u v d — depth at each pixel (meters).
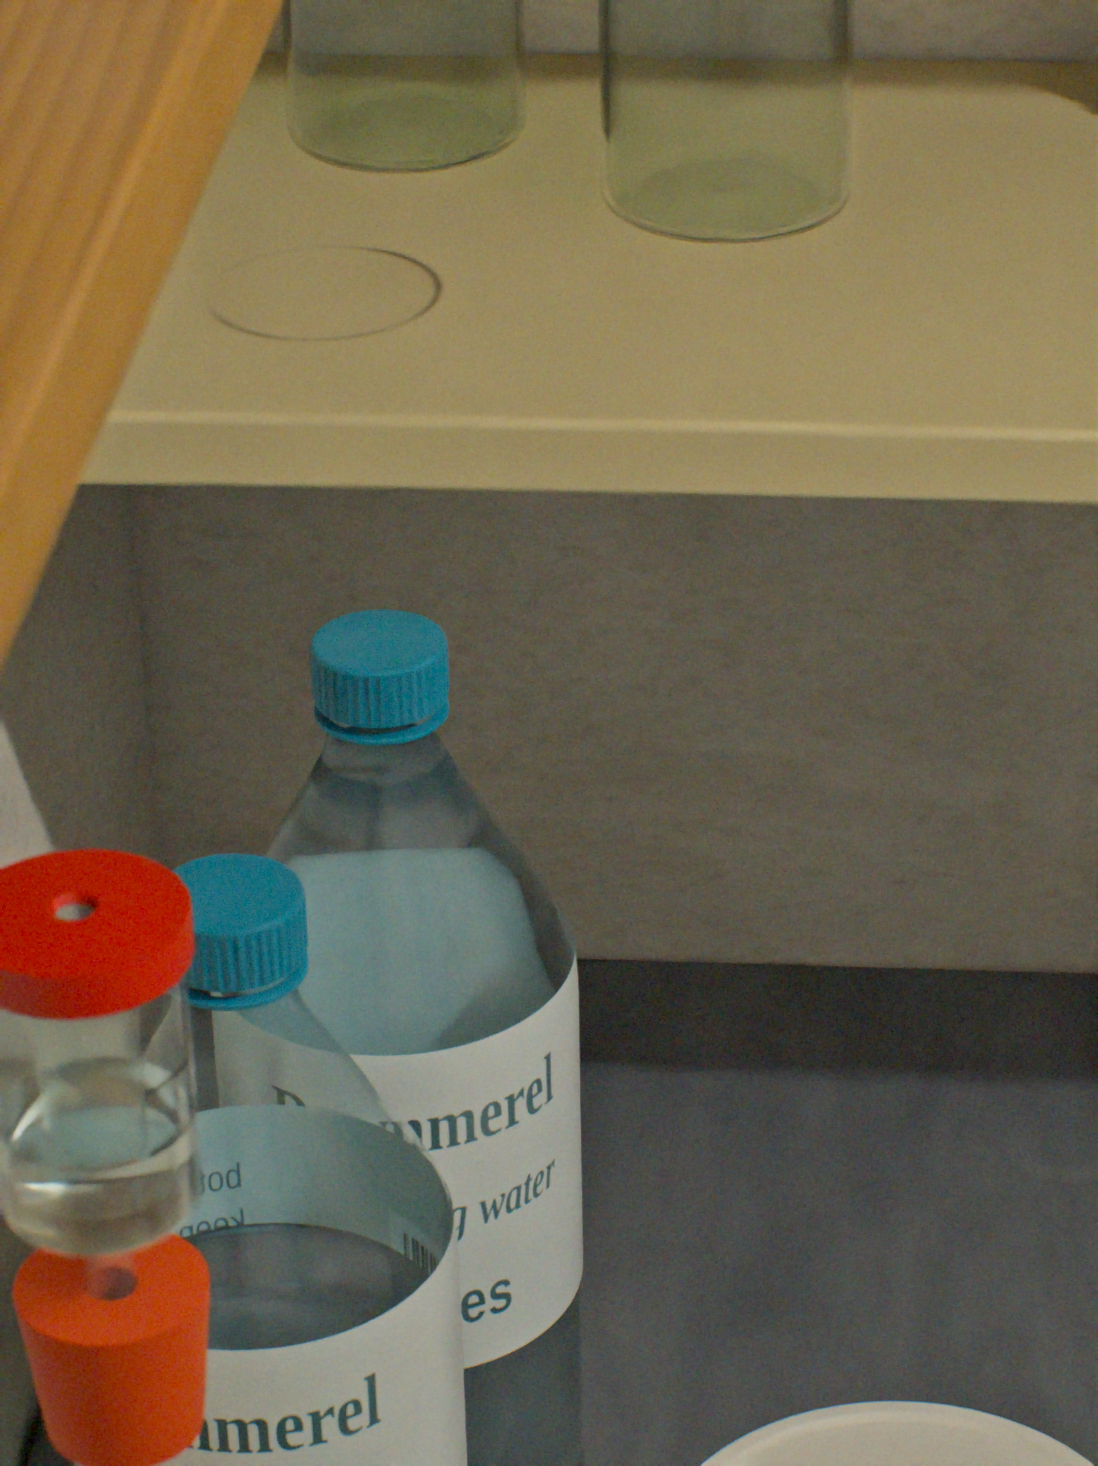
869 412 0.996
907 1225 1.267
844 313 1.051
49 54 0.463
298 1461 0.896
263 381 1.019
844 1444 1.001
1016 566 1.322
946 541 1.319
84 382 0.402
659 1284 1.243
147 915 0.599
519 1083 1.000
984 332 1.039
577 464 1.001
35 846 1.192
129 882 0.607
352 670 0.961
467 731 1.372
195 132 0.464
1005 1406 1.186
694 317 1.050
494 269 1.081
